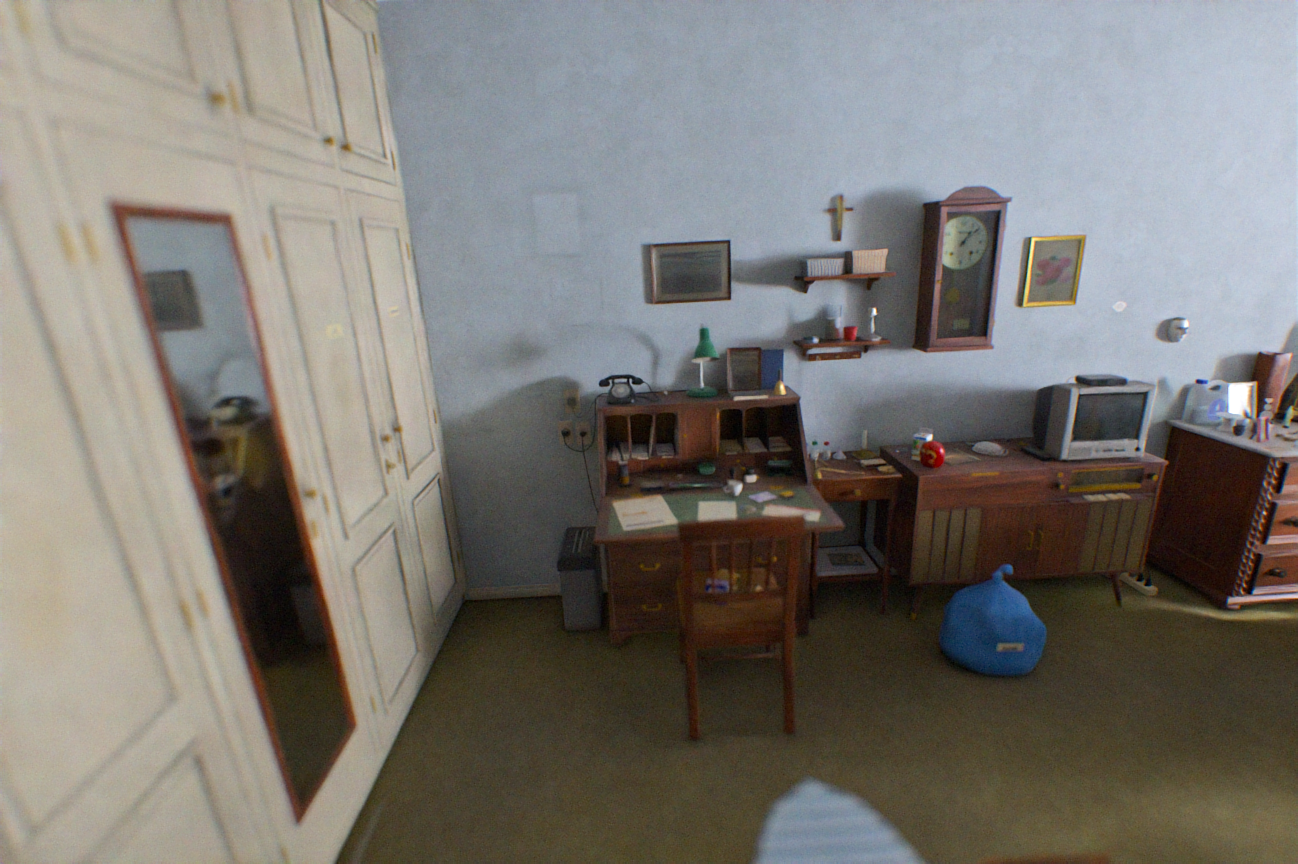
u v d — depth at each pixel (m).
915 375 2.889
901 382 2.897
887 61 2.482
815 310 2.782
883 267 2.593
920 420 2.958
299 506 1.651
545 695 2.451
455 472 2.971
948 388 2.913
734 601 2.050
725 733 2.208
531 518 3.057
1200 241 2.736
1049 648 2.565
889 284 2.756
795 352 2.839
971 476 2.577
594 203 2.616
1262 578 2.702
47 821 0.925
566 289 2.722
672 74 2.475
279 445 1.588
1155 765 1.970
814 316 2.790
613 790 1.994
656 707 2.354
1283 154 2.632
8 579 0.893
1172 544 3.019
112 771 1.036
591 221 2.638
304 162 1.791
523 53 2.436
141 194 1.183
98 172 1.088
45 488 0.957
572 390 2.855
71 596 0.990
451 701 2.444
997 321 2.822
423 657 2.497
